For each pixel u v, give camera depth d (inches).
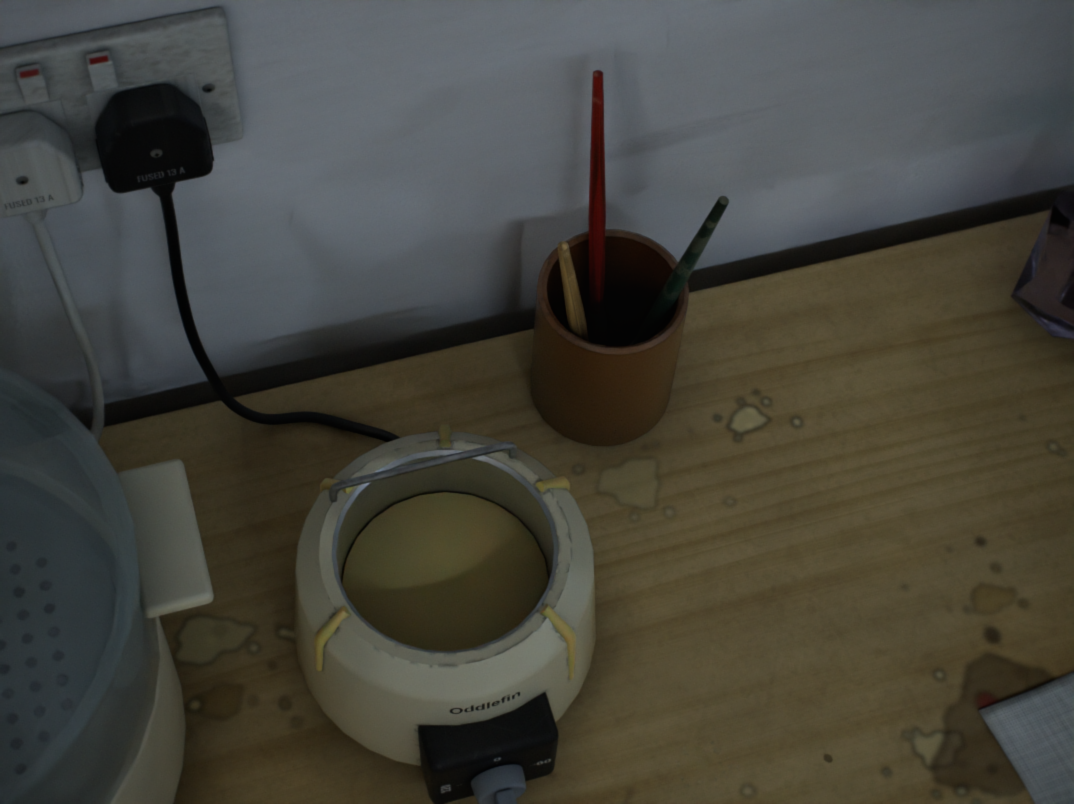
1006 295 43.15
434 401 41.07
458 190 38.70
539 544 36.47
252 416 40.06
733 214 42.56
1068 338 42.59
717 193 41.64
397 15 33.67
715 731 37.31
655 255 38.82
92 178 35.00
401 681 33.53
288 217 37.78
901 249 43.72
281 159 36.16
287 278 39.57
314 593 34.26
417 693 33.55
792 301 42.83
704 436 40.87
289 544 39.11
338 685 34.76
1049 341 42.53
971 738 37.45
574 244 38.68
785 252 44.66
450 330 43.21
